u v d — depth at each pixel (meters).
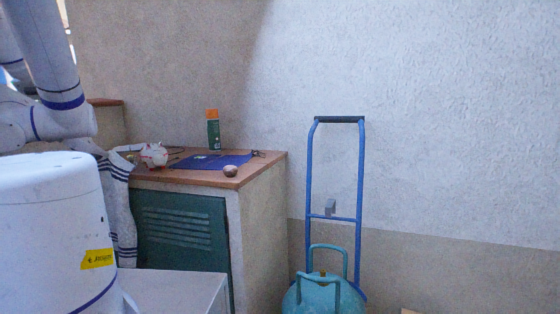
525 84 1.009
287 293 1.095
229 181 0.935
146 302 0.530
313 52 1.215
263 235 1.168
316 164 1.325
